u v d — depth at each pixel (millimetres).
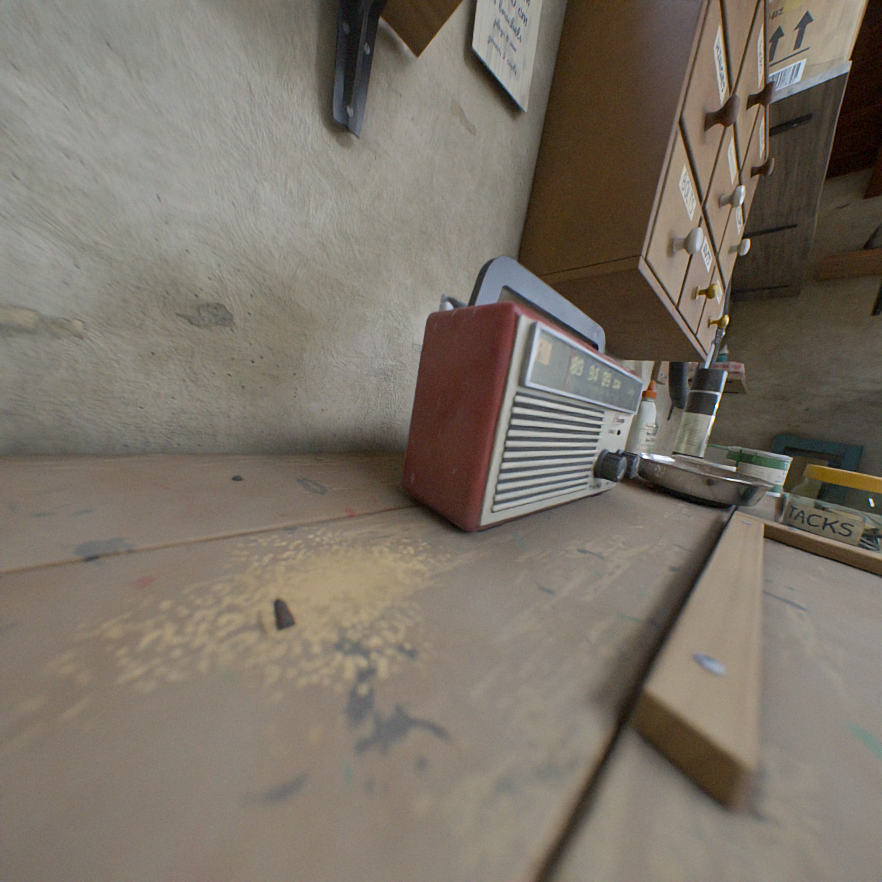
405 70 293
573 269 388
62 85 173
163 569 111
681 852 60
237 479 201
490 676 91
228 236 234
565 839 68
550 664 99
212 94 212
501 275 198
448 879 51
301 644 90
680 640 101
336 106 253
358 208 292
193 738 64
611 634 117
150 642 83
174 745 62
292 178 253
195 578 109
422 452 203
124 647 80
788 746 85
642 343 628
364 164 287
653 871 56
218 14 206
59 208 181
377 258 315
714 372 632
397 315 344
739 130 466
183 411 239
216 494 176
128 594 97
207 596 101
